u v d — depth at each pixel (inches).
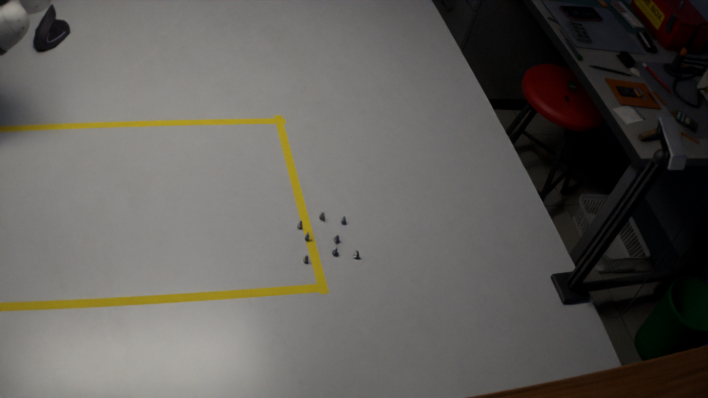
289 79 55.87
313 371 38.39
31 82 49.43
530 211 51.27
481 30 98.50
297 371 38.18
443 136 55.05
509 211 50.76
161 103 50.77
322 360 39.01
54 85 49.72
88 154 45.74
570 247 94.91
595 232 71.93
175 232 42.93
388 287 43.61
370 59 60.23
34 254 39.30
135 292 39.28
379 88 57.58
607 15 80.76
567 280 46.23
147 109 50.01
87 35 54.67
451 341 41.76
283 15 62.27
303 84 55.80
